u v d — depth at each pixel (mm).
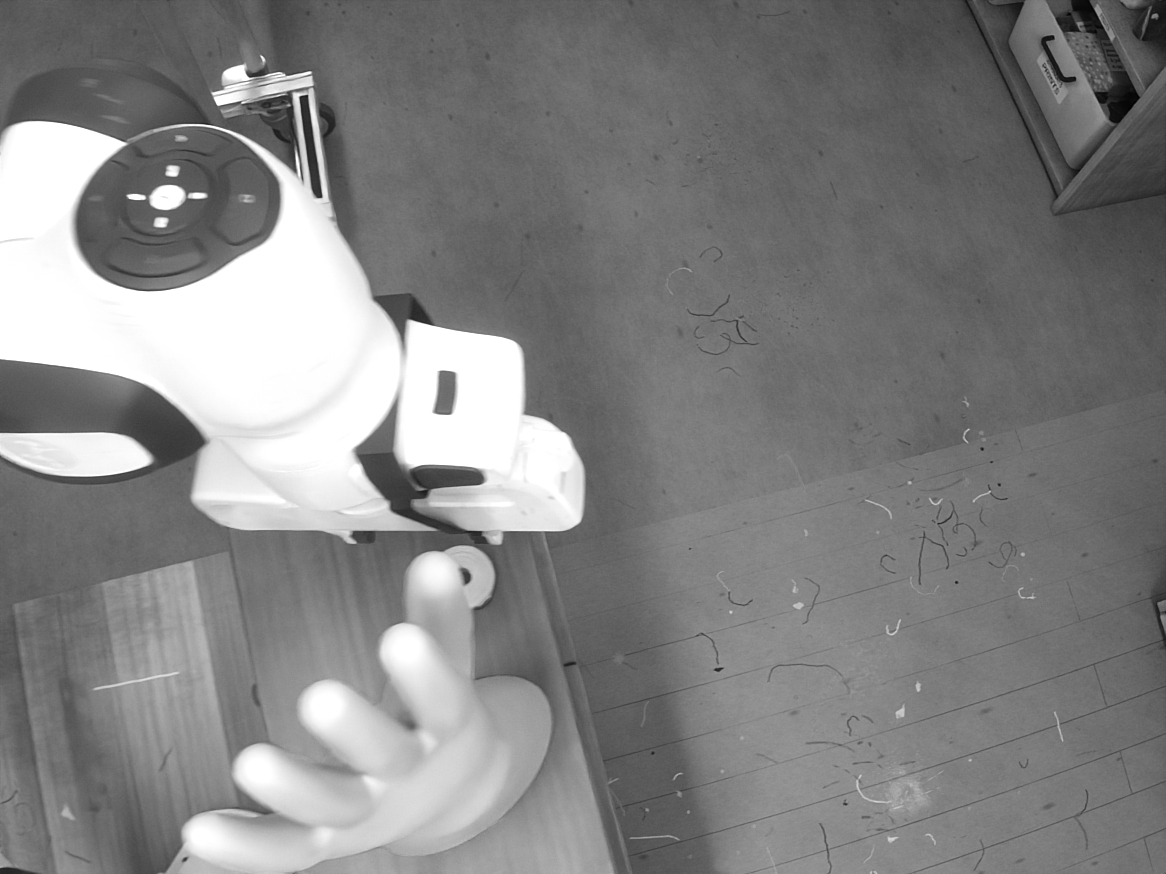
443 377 474
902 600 1936
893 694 1891
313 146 1864
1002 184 2166
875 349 2063
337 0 2265
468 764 496
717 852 1817
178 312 346
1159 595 1941
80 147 413
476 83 2209
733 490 1986
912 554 1958
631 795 1842
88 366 379
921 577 1947
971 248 2125
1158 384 2055
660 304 2081
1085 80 1932
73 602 1000
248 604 725
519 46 2235
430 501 552
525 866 683
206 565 1012
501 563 735
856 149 2180
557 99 2200
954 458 2008
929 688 1894
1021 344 2071
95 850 939
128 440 399
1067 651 1913
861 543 1963
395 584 730
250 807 954
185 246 341
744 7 2272
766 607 1930
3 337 376
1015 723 1878
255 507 568
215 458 543
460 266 2097
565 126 2183
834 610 1930
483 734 502
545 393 2031
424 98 2198
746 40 2248
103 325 359
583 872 683
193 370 372
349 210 2127
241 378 379
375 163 2156
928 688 1894
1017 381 2051
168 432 404
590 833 689
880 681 1897
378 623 723
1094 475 2003
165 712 975
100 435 393
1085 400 2043
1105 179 2020
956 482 1995
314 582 730
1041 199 2159
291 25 2247
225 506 562
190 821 396
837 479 1994
